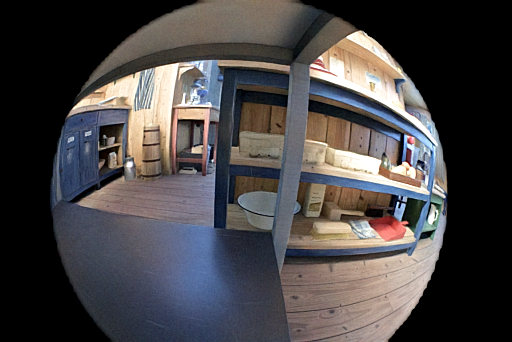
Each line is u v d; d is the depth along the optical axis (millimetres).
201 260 452
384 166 726
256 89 868
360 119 937
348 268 784
